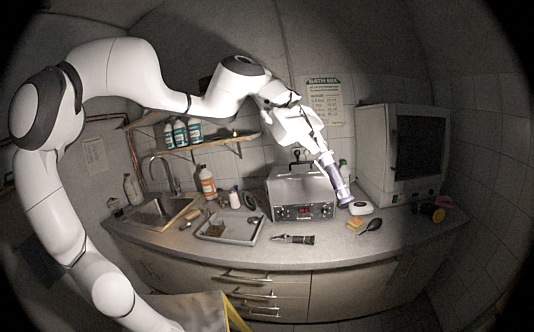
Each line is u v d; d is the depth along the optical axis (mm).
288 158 967
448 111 356
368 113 614
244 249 532
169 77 927
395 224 467
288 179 587
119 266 803
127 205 1043
